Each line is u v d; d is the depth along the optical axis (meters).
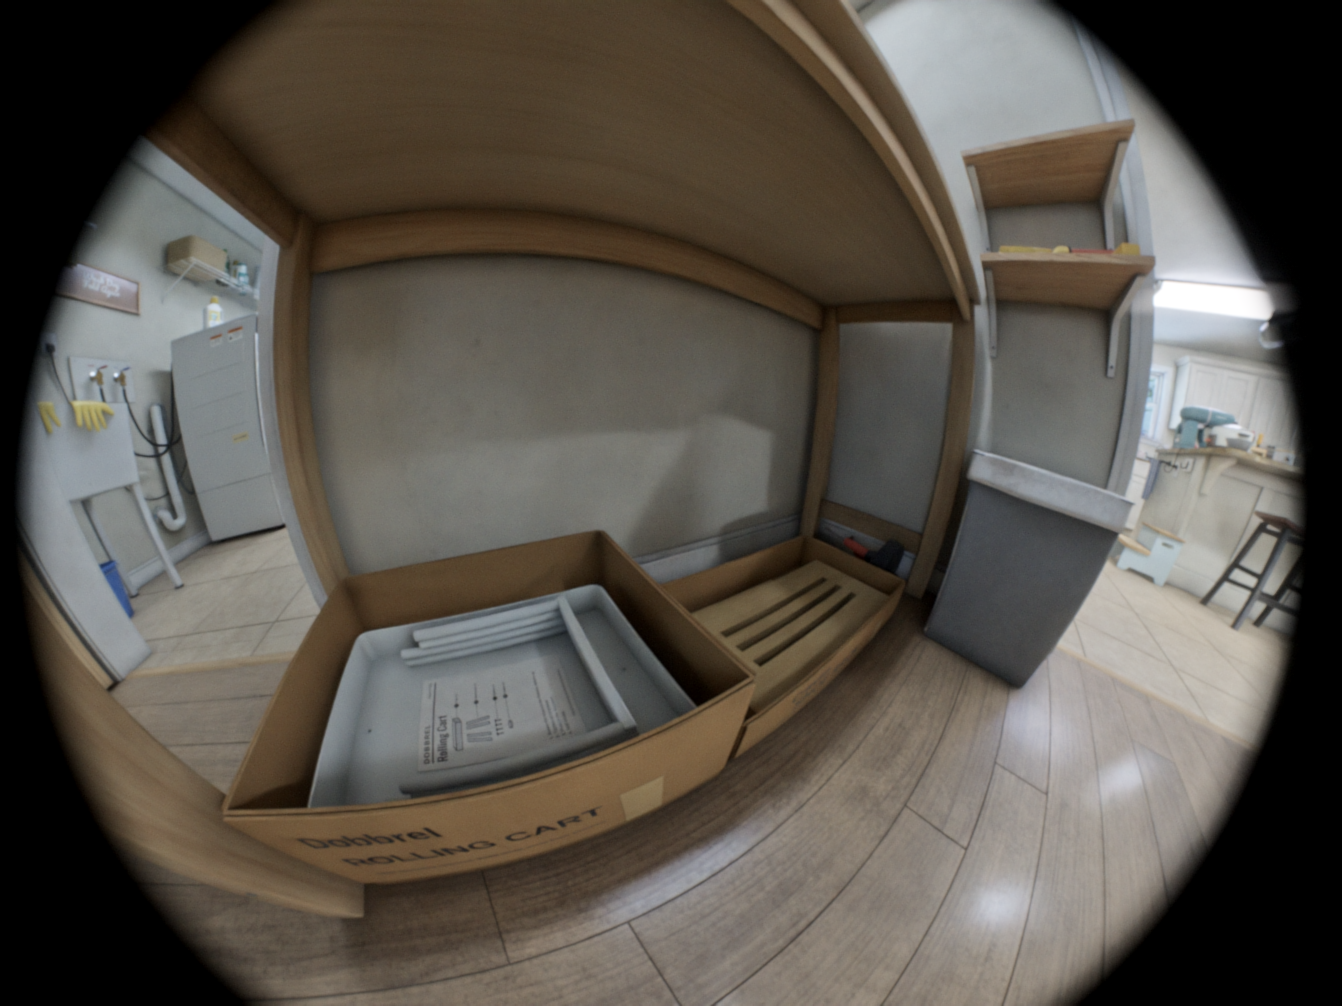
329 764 0.127
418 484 0.457
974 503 0.423
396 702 0.261
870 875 0.146
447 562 0.433
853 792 0.267
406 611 0.408
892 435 0.783
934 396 0.631
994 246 0.305
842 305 0.741
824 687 0.471
